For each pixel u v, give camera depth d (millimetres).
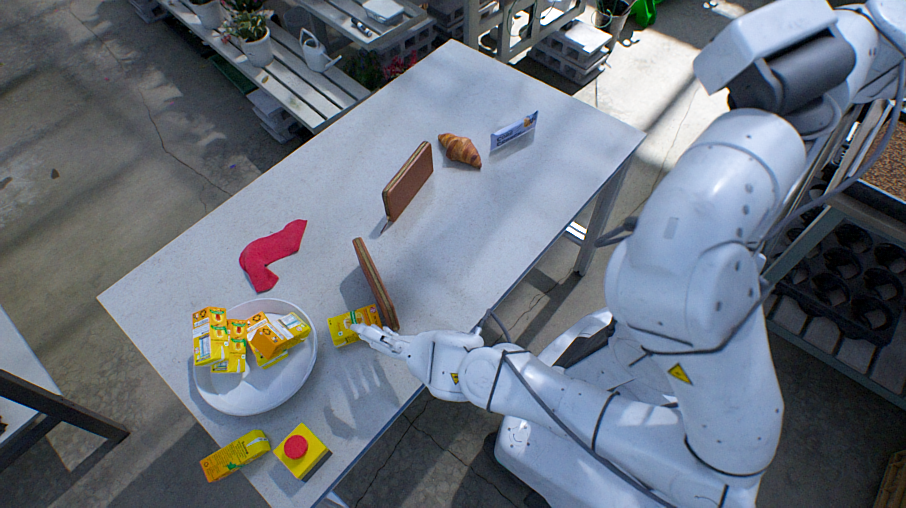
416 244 1158
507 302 1874
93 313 1901
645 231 437
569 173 1265
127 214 2172
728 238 410
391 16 1939
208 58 2703
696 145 472
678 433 561
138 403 1699
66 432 1649
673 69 2606
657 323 435
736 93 488
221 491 1537
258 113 2328
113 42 2922
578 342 1252
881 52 566
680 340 438
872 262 1574
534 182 1252
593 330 1257
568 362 1192
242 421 943
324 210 1223
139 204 2202
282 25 2947
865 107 1995
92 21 3064
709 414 453
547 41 2532
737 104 492
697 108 2434
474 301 1071
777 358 1716
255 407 955
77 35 2983
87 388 1734
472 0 1879
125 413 1681
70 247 2082
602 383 1080
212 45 2359
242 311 1051
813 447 1549
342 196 1246
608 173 1261
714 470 493
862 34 540
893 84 588
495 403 668
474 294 1080
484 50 2742
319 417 943
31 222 2167
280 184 1276
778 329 1596
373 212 1215
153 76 2719
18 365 1443
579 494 1166
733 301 413
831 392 1643
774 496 1477
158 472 1572
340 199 1241
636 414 594
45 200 2236
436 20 2592
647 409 599
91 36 2969
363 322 1006
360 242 1038
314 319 1059
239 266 1140
